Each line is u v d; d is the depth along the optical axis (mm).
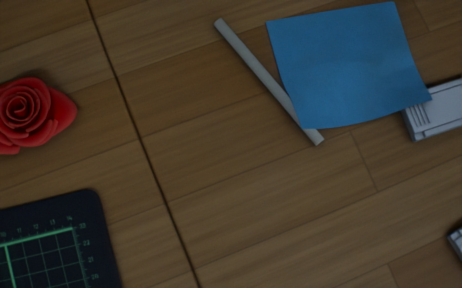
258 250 394
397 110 417
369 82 427
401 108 417
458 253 402
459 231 401
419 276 399
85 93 407
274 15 433
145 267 384
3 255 374
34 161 393
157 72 415
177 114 410
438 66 437
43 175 392
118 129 403
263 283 389
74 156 396
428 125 416
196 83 416
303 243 397
